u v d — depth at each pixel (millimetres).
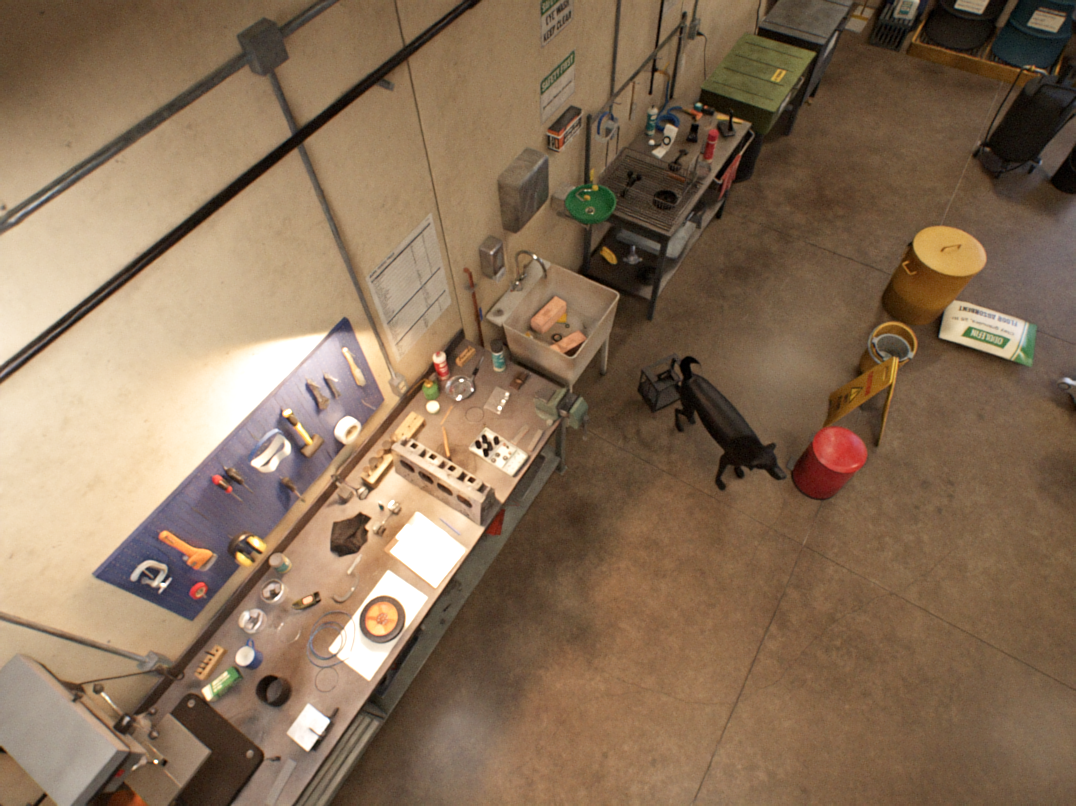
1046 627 3549
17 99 1348
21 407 1651
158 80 1577
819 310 4763
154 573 2320
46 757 1776
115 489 2029
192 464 2271
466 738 3356
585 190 3779
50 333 1558
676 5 4157
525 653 3567
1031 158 5139
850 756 3256
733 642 3561
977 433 4188
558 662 3536
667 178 4225
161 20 1521
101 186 1574
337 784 2896
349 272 2515
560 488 4080
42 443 1746
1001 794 3151
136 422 1982
